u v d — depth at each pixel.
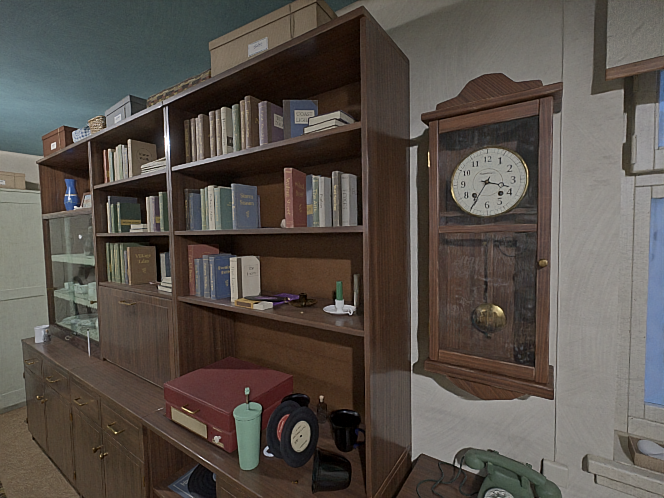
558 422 0.911
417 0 1.072
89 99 1.944
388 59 0.942
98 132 1.757
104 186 1.789
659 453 0.819
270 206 1.479
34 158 3.268
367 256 0.859
